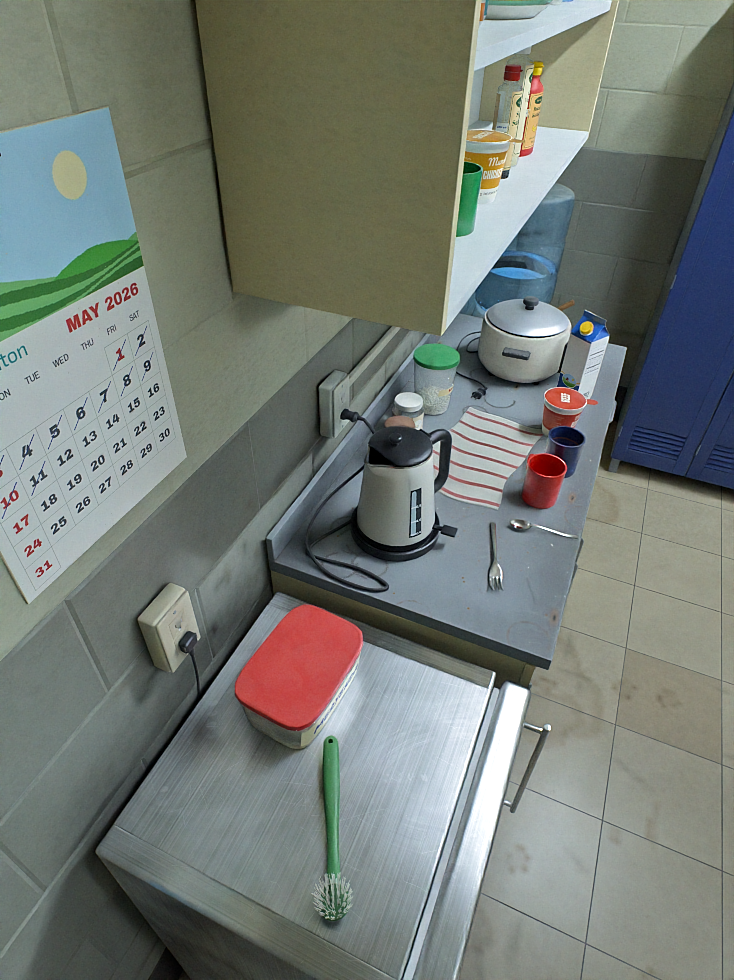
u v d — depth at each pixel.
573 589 2.276
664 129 2.312
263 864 0.829
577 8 1.151
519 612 1.104
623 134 2.373
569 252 2.710
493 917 1.496
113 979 1.093
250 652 1.078
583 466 1.424
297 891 0.805
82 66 0.543
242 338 0.903
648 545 2.454
